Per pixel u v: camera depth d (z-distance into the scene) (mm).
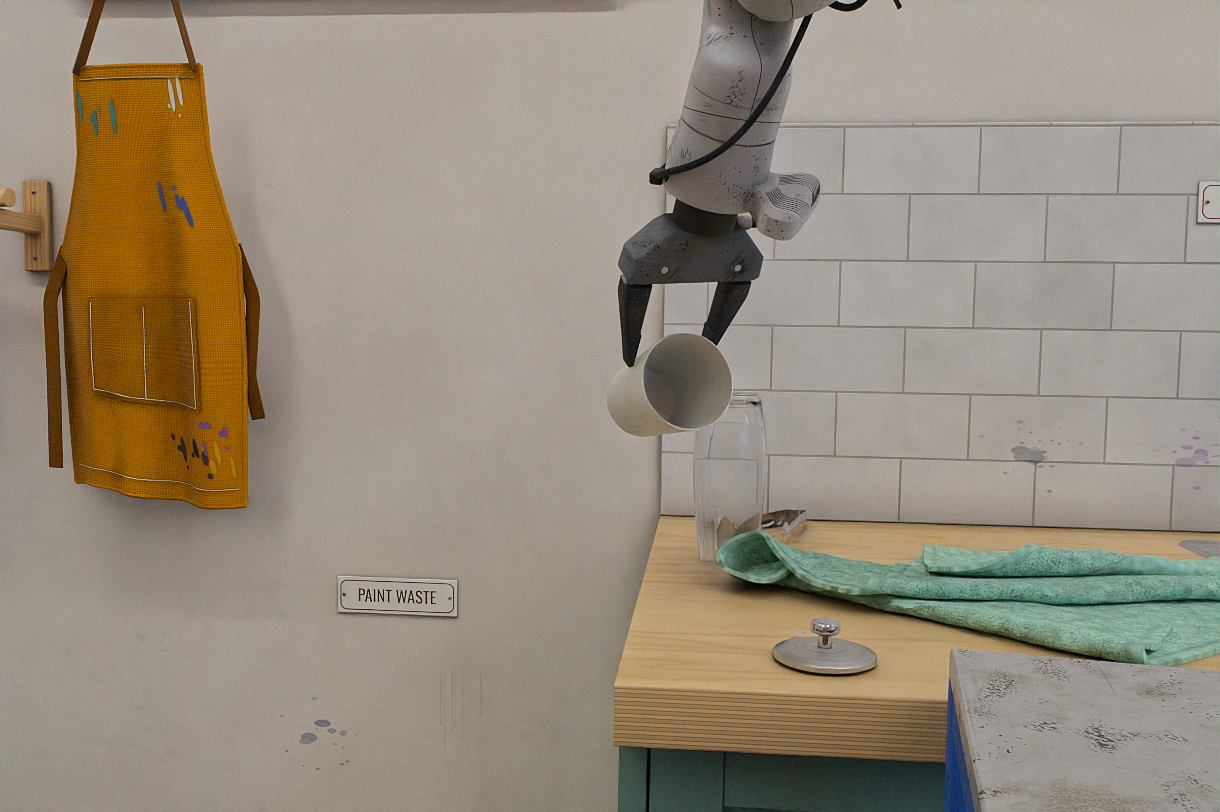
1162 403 1173
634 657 701
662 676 664
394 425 1267
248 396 1211
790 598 862
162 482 1232
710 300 1212
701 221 771
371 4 1232
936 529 1175
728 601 850
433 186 1241
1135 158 1156
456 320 1250
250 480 1289
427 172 1240
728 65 696
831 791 681
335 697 1300
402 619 1284
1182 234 1157
